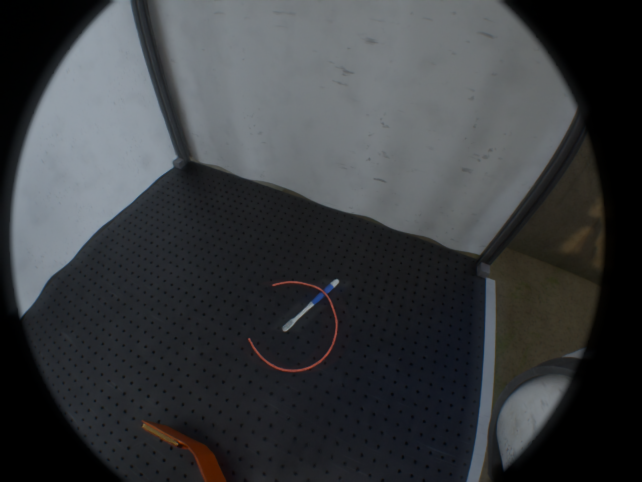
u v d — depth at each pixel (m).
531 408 0.098
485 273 0.684
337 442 0.466
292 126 0.728
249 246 0.747
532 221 1.661
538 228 1.671
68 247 0.677
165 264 0.699
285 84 0.650
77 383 0.490
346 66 0.548
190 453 0.437
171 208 0.834
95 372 0.511
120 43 0.622
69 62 0.508
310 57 0.572
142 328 0.584
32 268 0.588
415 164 0.636
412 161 0.636
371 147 0.660
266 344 0.576
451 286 0.681
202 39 0.643
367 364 0.555
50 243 0.619
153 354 0.549
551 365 0.099
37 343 0.529
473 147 0.555
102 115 0.658
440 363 0.555
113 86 0.656
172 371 0.529
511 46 0.394
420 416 0.489
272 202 0.864
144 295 0.638
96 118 0.644
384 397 0.513
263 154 0.845
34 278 0.596
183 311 0.617
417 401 0.507
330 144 0.700
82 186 0.676
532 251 1.810
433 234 0.770
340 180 0.766
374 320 0.618
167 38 0.674
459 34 0.421
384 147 0.651
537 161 0.505
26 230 0.546
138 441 0.439
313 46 0.551
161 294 0.642
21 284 0.549
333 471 0.430
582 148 1.204
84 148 0.644
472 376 0.536
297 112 0.689
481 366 0.549
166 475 0.407
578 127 0.384
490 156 0.547
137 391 0.498
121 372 0.518
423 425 0.478
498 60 0.420
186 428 0.463
